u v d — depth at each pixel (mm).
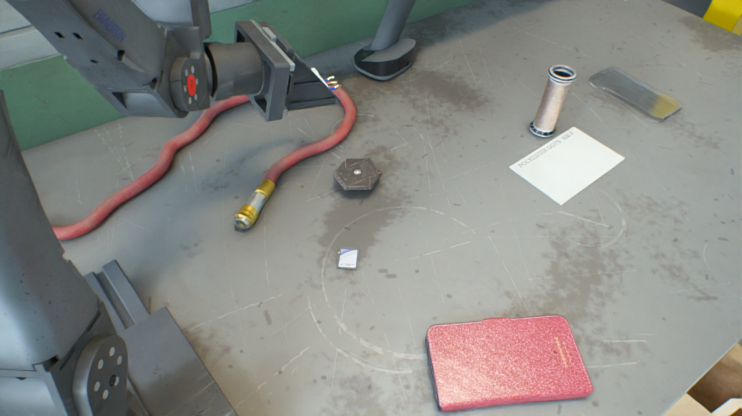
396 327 521
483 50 897
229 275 559
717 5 1085
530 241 603
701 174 690
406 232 608
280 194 645
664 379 490
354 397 471
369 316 529
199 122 714
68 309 286
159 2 443
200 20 467
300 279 558
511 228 616
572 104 793
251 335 511
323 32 854
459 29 946
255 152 699
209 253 579
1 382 288
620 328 526
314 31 842
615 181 677
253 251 583
